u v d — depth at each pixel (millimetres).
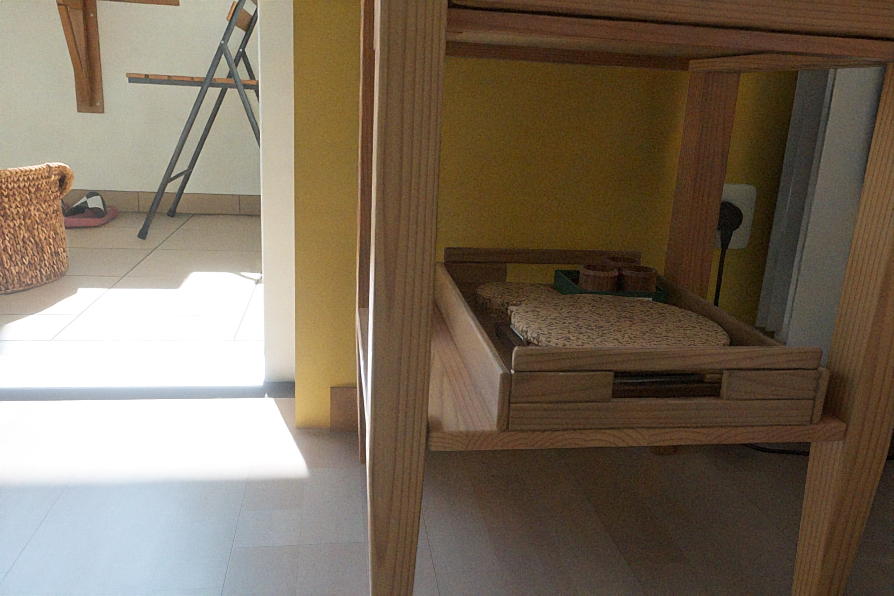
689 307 773
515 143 912
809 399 570
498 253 864
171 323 1365
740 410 562
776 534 787
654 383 585
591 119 918
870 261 562
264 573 678
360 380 852
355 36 849
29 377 1073
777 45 498
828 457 608
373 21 745
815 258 887
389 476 532
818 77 892
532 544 745
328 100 864
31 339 1242
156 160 2459
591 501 832
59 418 961
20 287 1506
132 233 2139
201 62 2397
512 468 896
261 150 1021
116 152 2433
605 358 532
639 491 859
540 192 934
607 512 811
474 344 619
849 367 583
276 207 1045
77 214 2255
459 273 863
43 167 1527
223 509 776
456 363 667
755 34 494
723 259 966
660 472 907
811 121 906
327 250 912
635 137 934
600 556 731
